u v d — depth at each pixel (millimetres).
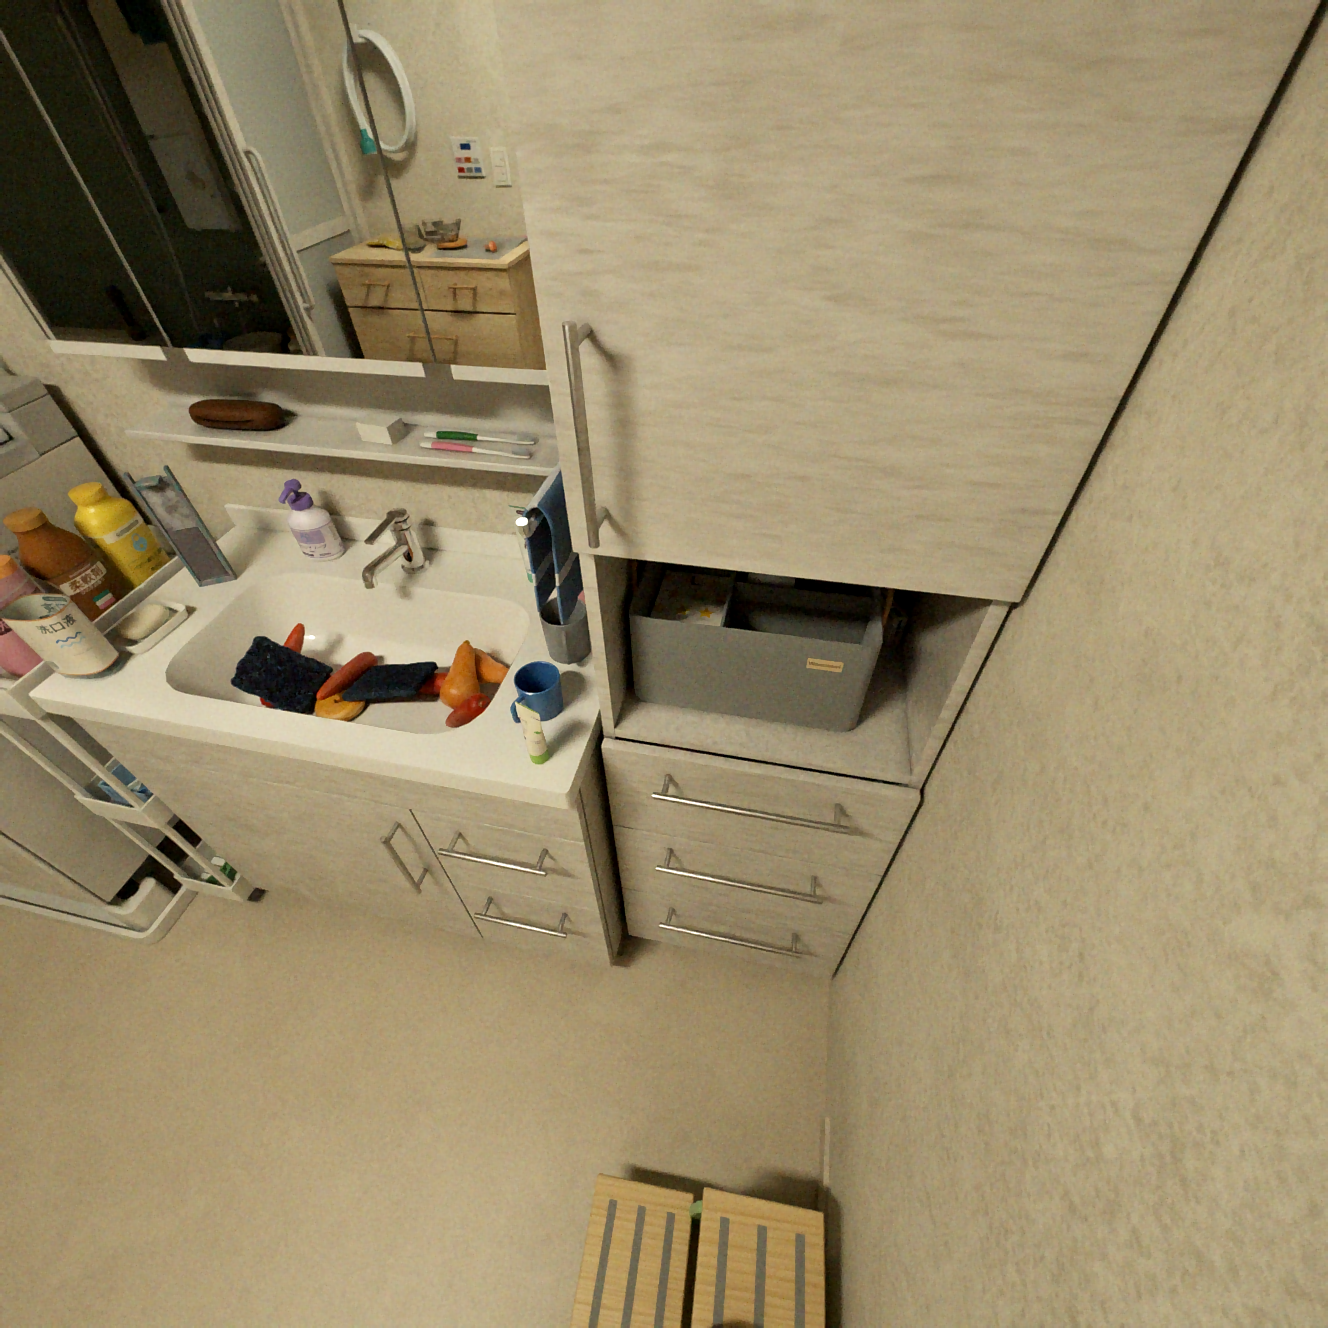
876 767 854
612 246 462
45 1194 1180
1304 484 296
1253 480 329
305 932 1515
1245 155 372
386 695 1072
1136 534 431
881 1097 859
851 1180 959
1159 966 348
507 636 1157
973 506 540
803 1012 1366
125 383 1141
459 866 1141
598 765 979
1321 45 324
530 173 441
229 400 1057
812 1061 1301
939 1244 594
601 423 561
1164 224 387
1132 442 453
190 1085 1298
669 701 932
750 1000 1385
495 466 961
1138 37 338
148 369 1101
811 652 802
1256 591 316
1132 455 450
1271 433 321
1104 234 397
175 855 1655
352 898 1406
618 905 1322
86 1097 1288
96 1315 1066
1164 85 347
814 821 865
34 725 1207
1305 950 262
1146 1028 351
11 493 1121
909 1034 776
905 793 847
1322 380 294
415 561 1177
